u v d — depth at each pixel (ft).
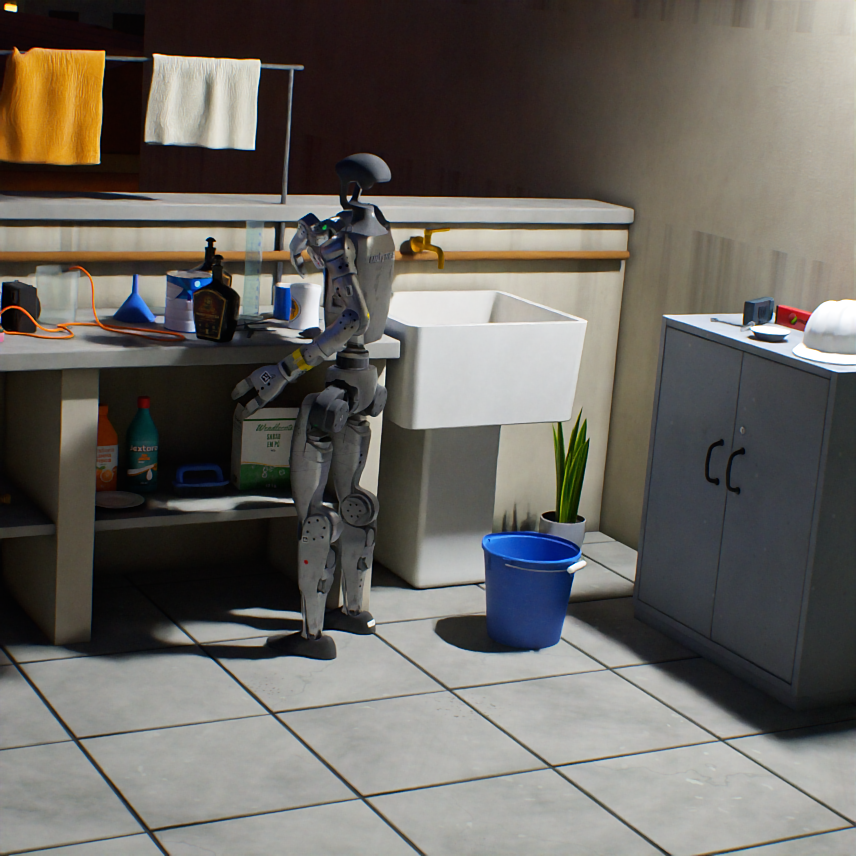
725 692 15.833
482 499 17.978
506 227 18.856
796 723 15.261
